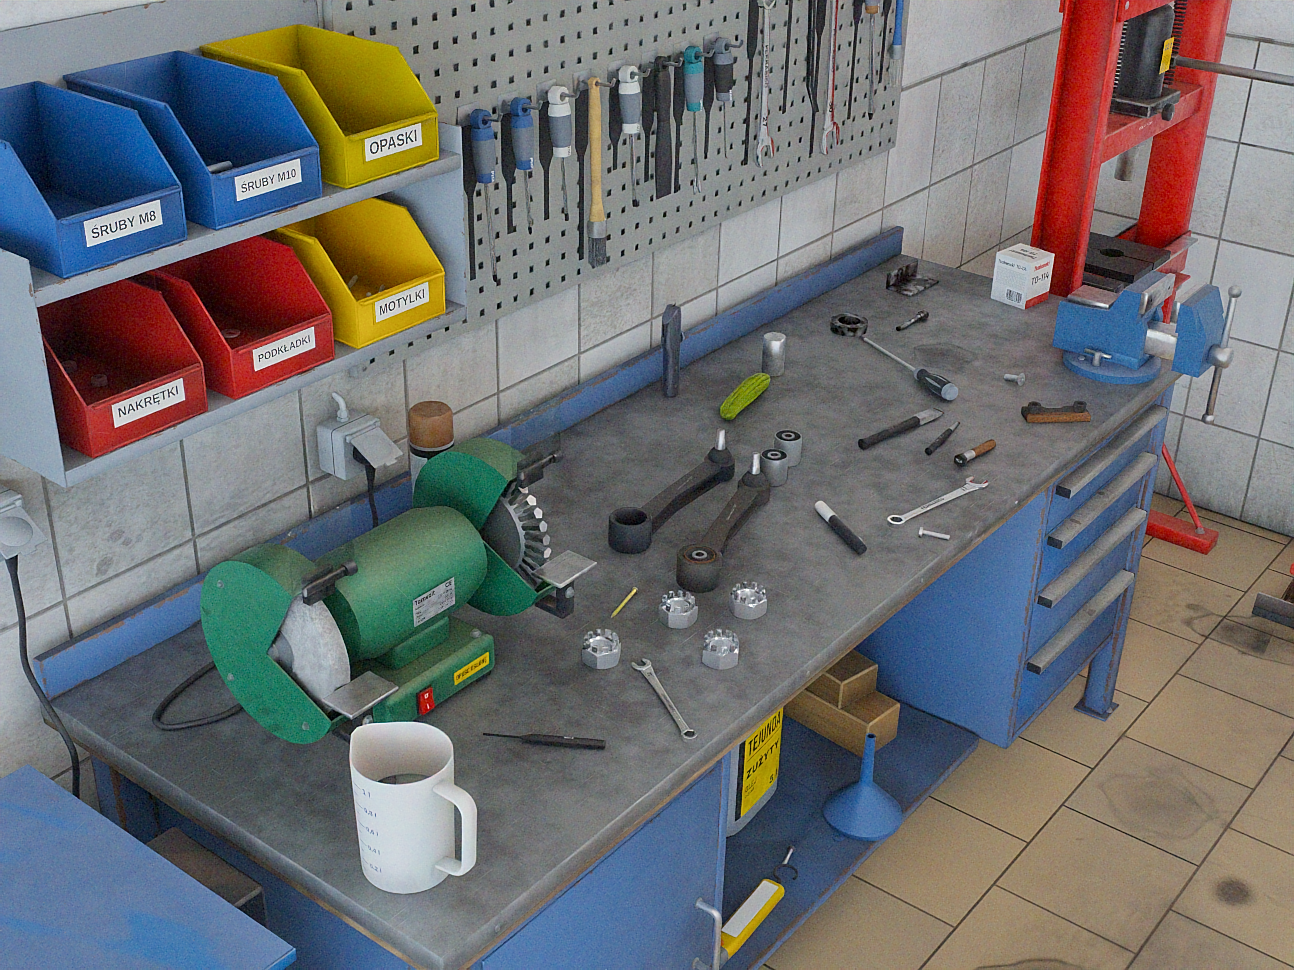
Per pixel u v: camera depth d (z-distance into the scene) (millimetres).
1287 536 4202
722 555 2341
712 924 2240
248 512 2229
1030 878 3041
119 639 2064
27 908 1685
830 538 2398
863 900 2980
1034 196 4031
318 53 2013
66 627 2038
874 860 3076
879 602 2247
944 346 3034
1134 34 3410
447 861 1715
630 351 2839
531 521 2424
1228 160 3934
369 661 1989
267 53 1994
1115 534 3110
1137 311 2840
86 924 1666
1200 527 4126
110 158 1720
